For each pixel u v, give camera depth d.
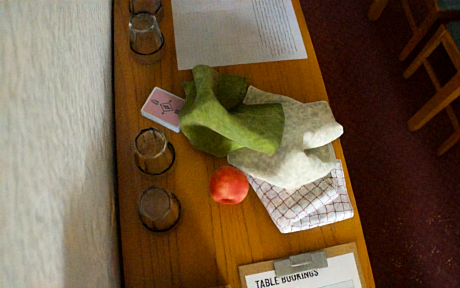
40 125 0.371
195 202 0.710
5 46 0.303
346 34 1.985
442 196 1.670
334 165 0.724
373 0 2.097
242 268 0.666
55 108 0.422
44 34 0.404
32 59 0.363
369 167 1.704
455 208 1.651
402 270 1.533
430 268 1.541
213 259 0.672
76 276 0.423
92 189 0.556
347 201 0.715
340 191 0.721
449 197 1.669
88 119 0.579
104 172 0.646
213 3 0.892
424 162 1.729
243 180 0.669
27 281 0.295
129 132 0.755
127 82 0.798
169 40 0.844
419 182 1.690
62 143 0.436
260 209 0.712
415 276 1.525
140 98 0.785
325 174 0.701
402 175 1.698
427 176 1.703
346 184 0.740
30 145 0.340
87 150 0.554
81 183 0.500
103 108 0.696
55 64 0.436
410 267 1.539
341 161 0.758
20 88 0.329
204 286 0.654
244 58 0.836
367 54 1.944
